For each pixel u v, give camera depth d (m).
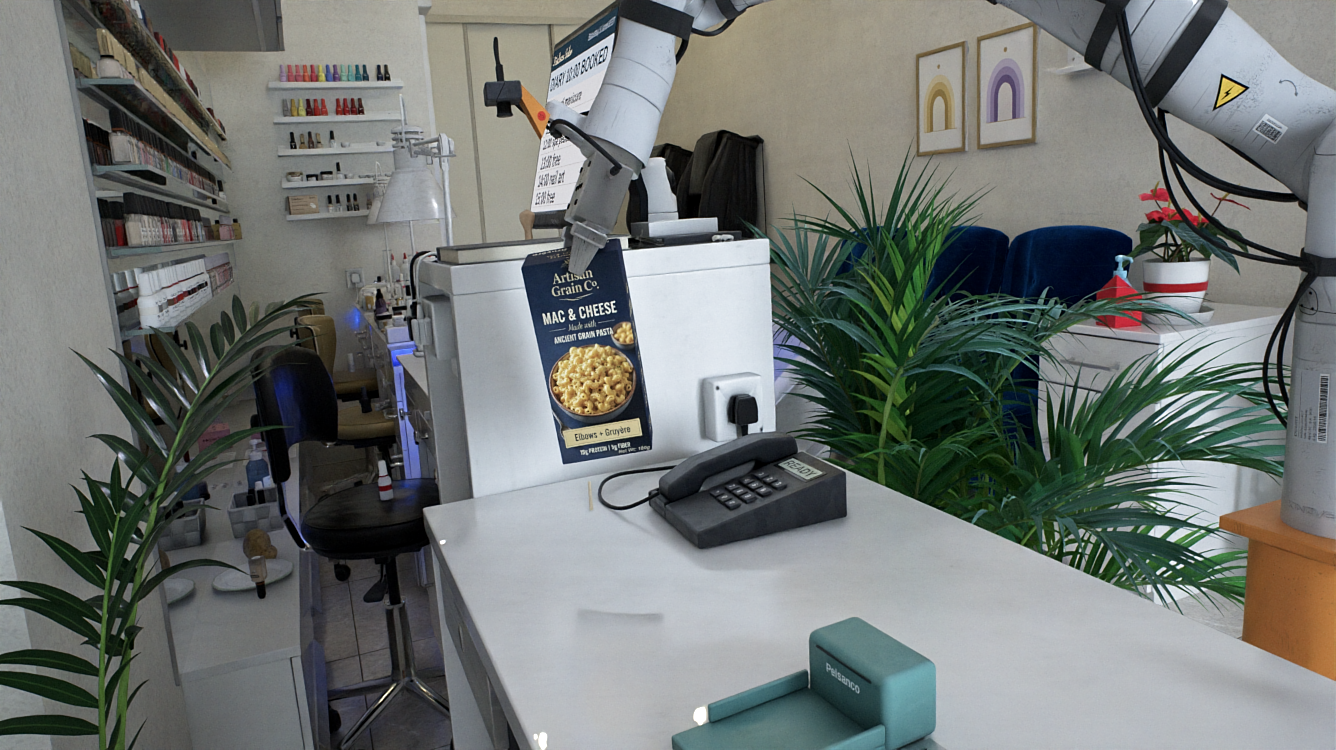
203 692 1.585
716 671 0.713
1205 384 1.337
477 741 1.234
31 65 1.145
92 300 1.293
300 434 2.061
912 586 0.841
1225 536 2.580
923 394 1.373
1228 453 1.054
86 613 0.766
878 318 1.264
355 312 4.335
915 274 1.311
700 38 6.118
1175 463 2.440
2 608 0.852
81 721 0.794
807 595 0.838
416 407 2.194
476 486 1.208
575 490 1.205
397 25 4.219
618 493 1.180
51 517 0.978
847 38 4.554
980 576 0.852
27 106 1.101
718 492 1.040
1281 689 0.634
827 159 4.864
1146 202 3.069
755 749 0.589
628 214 6.608
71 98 1.335
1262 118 0.799
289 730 1.656
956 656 0.709
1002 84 3.599
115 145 1.416
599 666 0.733
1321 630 0.781
